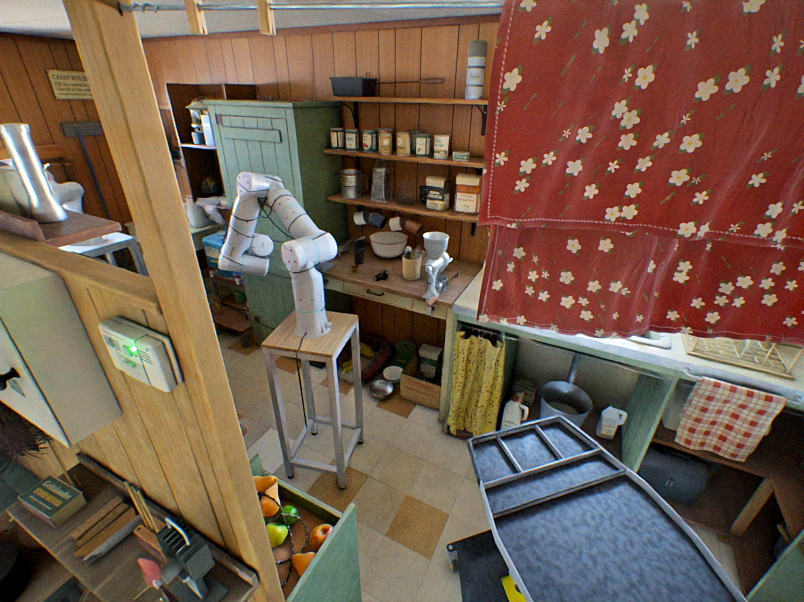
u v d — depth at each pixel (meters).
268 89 2.515
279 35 2.313
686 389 1.693
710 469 1.887
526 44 0.297
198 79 2.748
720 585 0.946
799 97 0.280
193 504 0.766
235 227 1.677
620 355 1.564
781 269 0.401
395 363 2.824
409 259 2.155
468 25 1.849
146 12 1.892
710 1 0.287
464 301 1.867
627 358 1.581
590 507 1.121
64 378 0.631
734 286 0.412
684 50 0.288
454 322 1.905
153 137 0.401
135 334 0.515
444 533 1.758
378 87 2.175
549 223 0.351
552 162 0.320
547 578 0.954
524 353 2.455
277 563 1.117
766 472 1.543
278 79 2.449
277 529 1.160
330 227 2.507
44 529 0.840
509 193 0.340
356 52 2.150
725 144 0.300
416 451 2.160
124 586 0.746
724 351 1.523
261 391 2.573
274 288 2.655
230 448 0.606
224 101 2.155
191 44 2.649
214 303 3.287
